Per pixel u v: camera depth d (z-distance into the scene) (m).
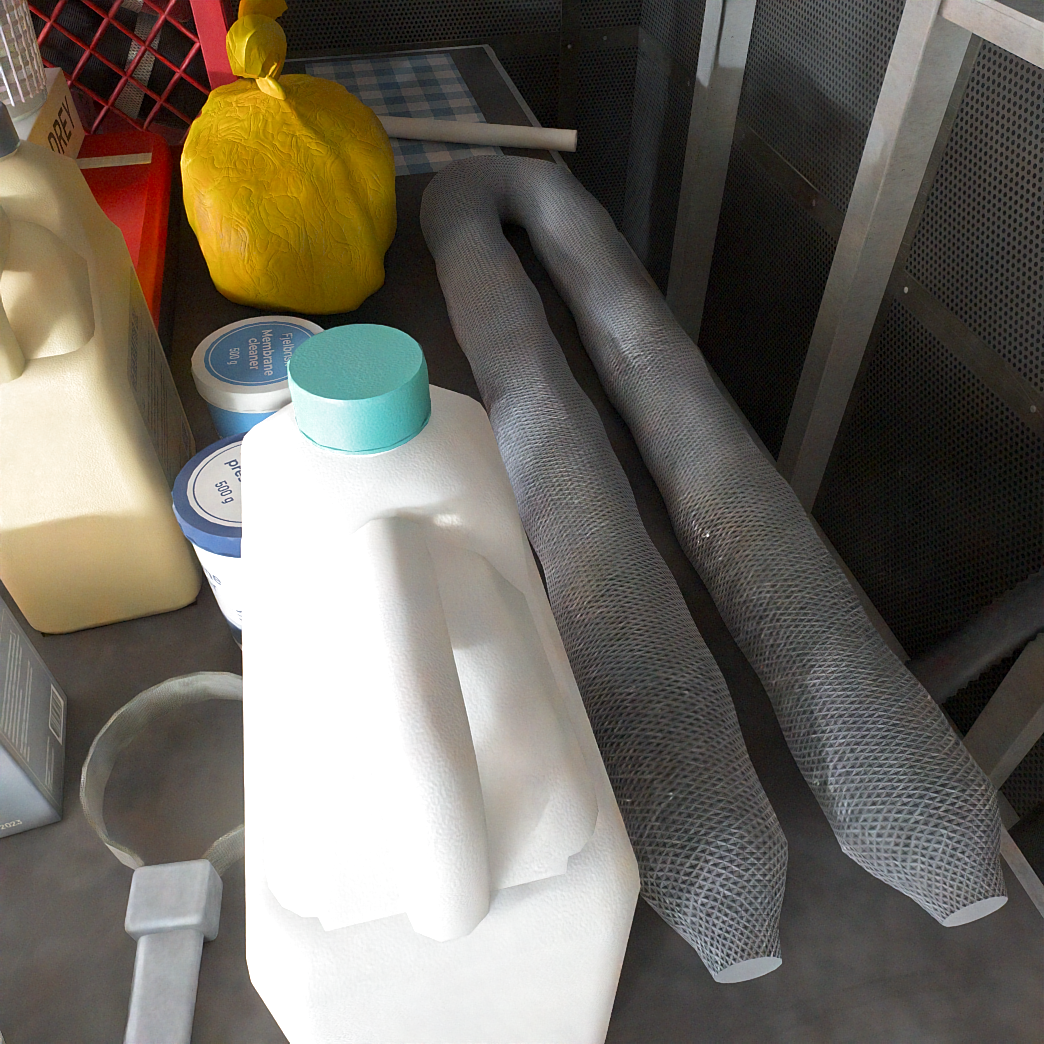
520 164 0.899
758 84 1.380
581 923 0.239
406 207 0.981
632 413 0.650
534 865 0.243
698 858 0.389
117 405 0.457
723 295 1.625
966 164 0.972
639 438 0.636
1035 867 0.749
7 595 0.582
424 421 0.277
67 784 0.485
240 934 0.429
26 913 0.437
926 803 0.403
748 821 0.398
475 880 0.222
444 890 0.216
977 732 0.998
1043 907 0.438
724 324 1.641
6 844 0.462
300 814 0.243
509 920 0.238
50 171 0.485
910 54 0.923
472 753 0.220
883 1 1.064
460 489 0.276
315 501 0.267
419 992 0.238
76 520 0.493
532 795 0.249
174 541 0.531
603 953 0.252
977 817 0.403
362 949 0.232
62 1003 0.408
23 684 0.459
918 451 1.135
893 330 1.145
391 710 0.217
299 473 0.271
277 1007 0.229
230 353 0.569
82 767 0.456
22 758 0.436
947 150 0.997
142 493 0.495
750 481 0.551
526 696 0.260
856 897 0.441
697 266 1.643
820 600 0.488
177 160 0.995
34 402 0.438
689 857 0.390
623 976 0.415
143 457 0.486
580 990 0.269
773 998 0.408
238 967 0.418
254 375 0.552
